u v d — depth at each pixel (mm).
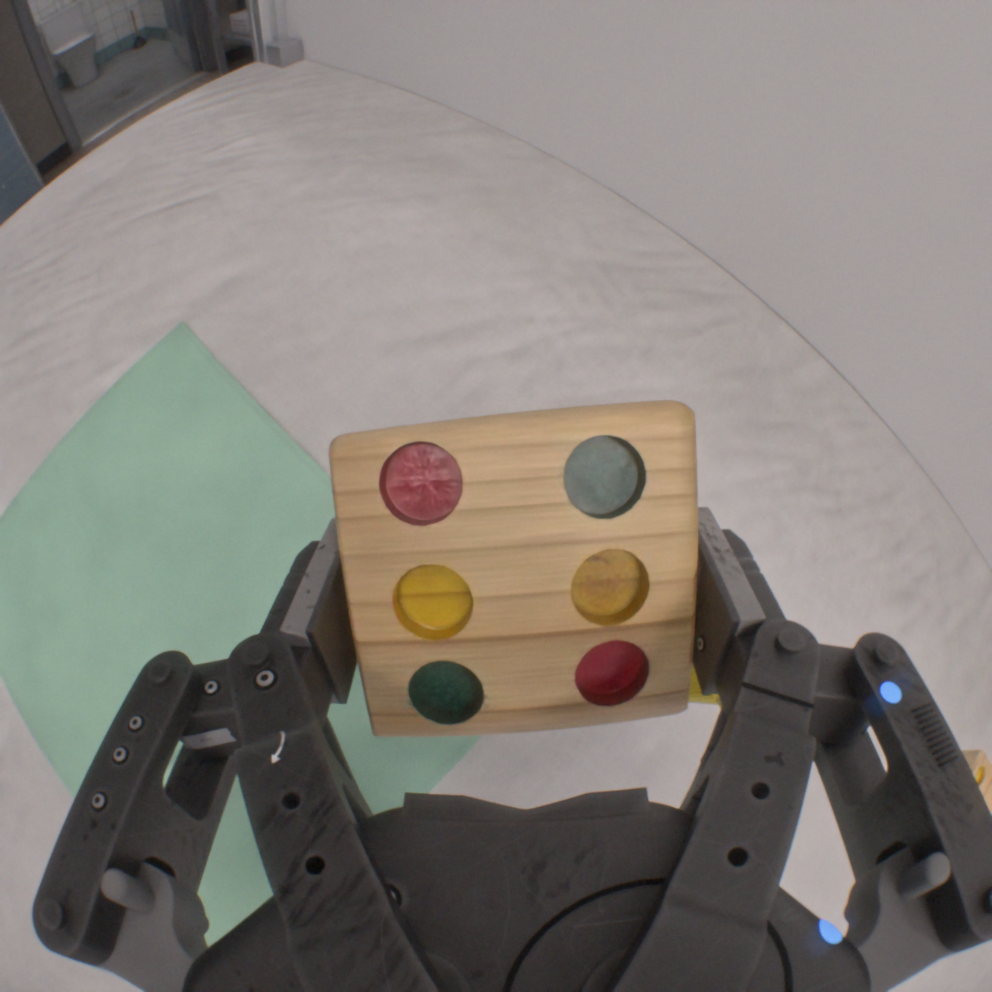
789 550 291
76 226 310
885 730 53
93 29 1585
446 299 316
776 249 317
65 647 206
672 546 90
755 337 347
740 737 52
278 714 63
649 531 89
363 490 88
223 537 244
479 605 92
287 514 253
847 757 66
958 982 163
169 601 228
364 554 90
